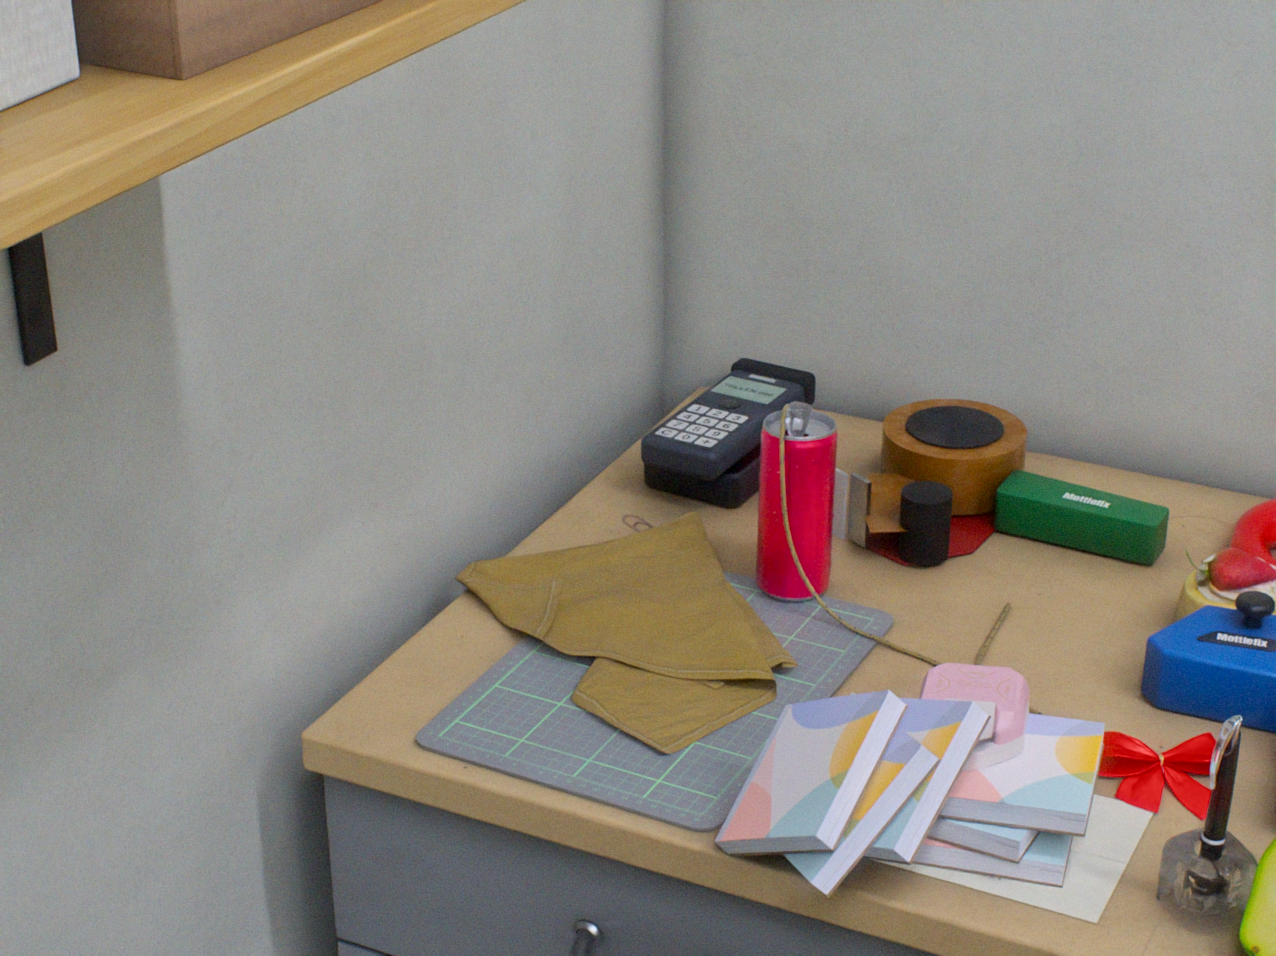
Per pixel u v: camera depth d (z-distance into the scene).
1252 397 1.759
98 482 1.298
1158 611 1.616
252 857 1.535
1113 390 1.809
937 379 1.876
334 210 1.464
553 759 1.444
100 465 1.297
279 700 1.526
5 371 1.206
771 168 1.864
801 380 1.837
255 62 0.958
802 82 1.819
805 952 1.387
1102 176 1.738
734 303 1.934
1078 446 1.844
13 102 0.900
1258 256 1.710
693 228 1.921
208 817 1.476
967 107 1.764
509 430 1.751
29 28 0.902
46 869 1.329
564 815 1.402
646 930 1.440
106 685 1.345
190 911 1.479
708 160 1.887
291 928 1.603
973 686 1.378
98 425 1.288
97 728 1.346
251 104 0.931
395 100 1.504
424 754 1.454
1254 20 1.638
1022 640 1.580
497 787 1.422
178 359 1.344
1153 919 1.300
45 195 0.827
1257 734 1.472
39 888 1.326
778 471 1.578
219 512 1.415
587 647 1.555
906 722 1.335
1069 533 1.691
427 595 1.685
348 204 1.478
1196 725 1.482
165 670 1.397
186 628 1.409
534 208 1.713
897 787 1.276
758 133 1.856
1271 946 1.242
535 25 1.656
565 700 1.507
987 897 1.319
